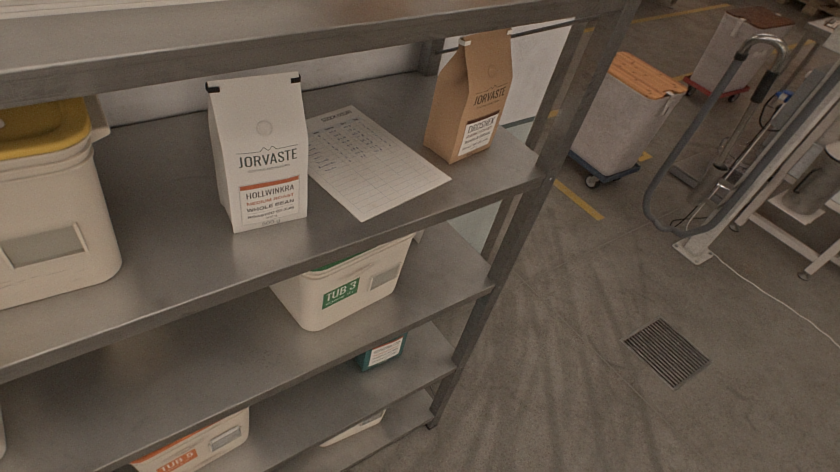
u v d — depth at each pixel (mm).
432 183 971
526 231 1180
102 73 452
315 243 826
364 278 1093
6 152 512
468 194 965
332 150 999
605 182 3037
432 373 1594
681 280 2737
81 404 962
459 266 1339
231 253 787
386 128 1079
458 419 2018
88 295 702
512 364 2228
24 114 562
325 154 988
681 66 4694
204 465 1313
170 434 947
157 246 777
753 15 3773
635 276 2711
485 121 991
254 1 560
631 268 2749
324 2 584
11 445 897
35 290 668
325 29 540
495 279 1303
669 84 2764
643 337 2435
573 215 2993
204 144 961
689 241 2869
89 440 920
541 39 1476
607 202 3124
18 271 633
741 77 4017
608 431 2070
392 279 1170
